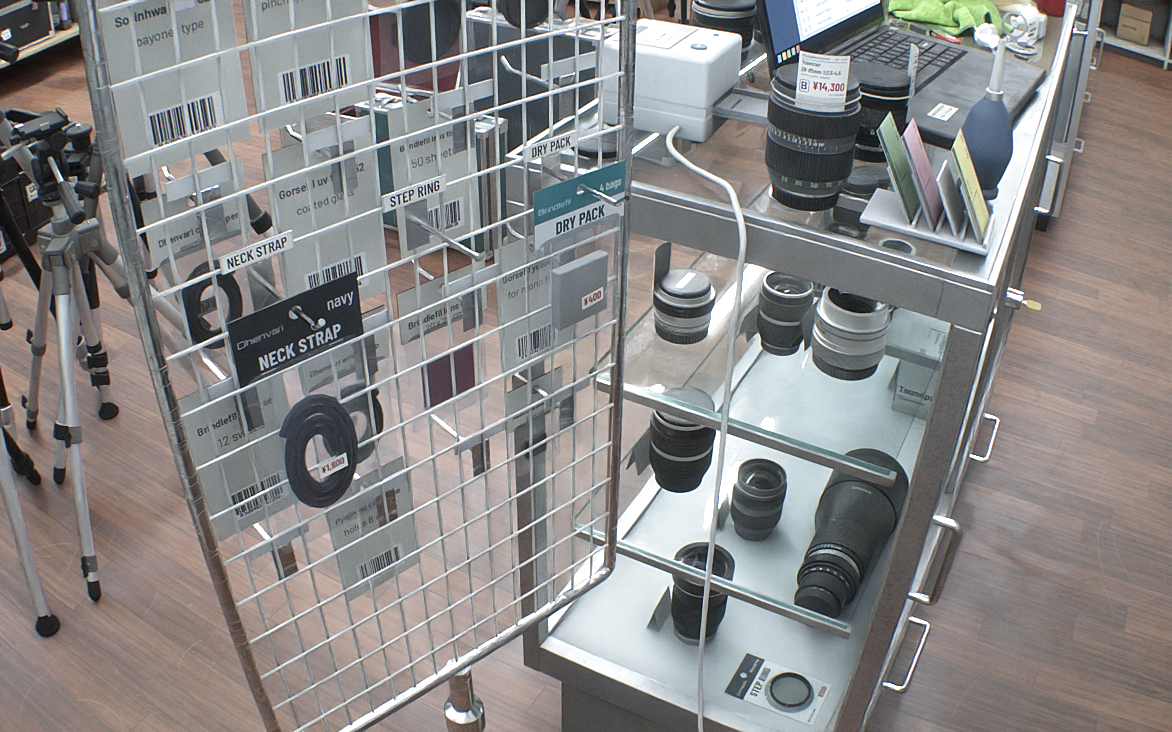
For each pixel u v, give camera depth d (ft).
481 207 8.372
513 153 3.057
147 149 1.828
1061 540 5.876
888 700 4.955
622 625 4.410
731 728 3.921
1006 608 5.439
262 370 1.973
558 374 3.129
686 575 3.707
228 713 4.847
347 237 2.310
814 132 2.580
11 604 5.332
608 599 4.537
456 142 2.274
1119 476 6.358
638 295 8.216
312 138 2.011
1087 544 5.834
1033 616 5.374
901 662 5.161
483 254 2.097
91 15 1.534
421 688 3.082
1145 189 10.445
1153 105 13.116
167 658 5.115
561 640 4.338
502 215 8.606
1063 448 6.622
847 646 4.282
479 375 2.658
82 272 5.942
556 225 2.419
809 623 3.517
